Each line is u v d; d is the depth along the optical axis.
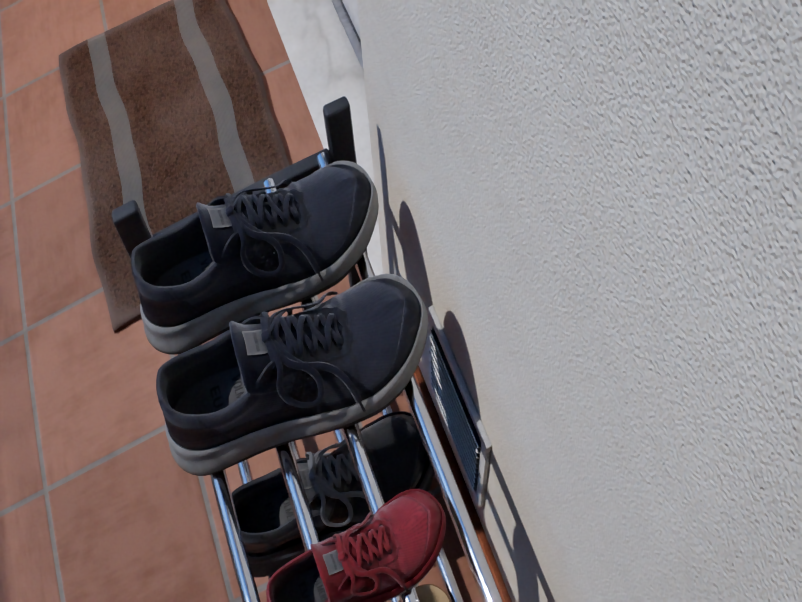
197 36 1.446
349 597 0.585
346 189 0.732
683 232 0.303
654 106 0.296
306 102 1.359
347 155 0.831
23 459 1.087
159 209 1.267
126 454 1.084
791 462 0.271
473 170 0.551
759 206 0.249
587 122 0.357
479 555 0.626
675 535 0.394
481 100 0.490
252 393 0.615
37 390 1.137
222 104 1.362
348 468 0.841
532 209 0.462
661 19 0.272
